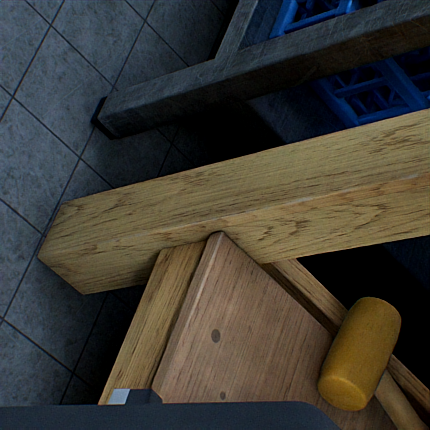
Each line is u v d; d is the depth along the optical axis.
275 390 1.065
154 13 1.385
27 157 1.218
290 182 0.998
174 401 0.973
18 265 1.188
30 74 1.237
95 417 0.156
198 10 1.442
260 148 1.486
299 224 1.003
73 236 1.181
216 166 1.088
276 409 0.158
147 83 1.249
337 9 1.154
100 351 1.248
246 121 1.196
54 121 1.251
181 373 0.984
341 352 1.088
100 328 1.253
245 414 0.156
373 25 1.037
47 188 1.230
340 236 0.997
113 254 1.149
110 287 1.206
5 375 1.157
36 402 1.179
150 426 0.152
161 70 1.379
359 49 1.058
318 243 1.017
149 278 1.092
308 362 1.104
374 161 0.941
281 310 1.087
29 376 1.177
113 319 1.268
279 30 1.201
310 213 0.984
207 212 1.051
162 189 1.125
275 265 1.116
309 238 1.015
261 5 1.209
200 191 1.080
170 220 1.083
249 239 1.047
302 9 1.242
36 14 1.256
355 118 1.269
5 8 1.227
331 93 1.245
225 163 1.081
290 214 0.995
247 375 1.041
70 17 1.290
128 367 1.028
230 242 1.052
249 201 1.020
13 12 1.234
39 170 1.226
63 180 1.247
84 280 1.212
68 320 1.224
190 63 1.417
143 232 1.101
